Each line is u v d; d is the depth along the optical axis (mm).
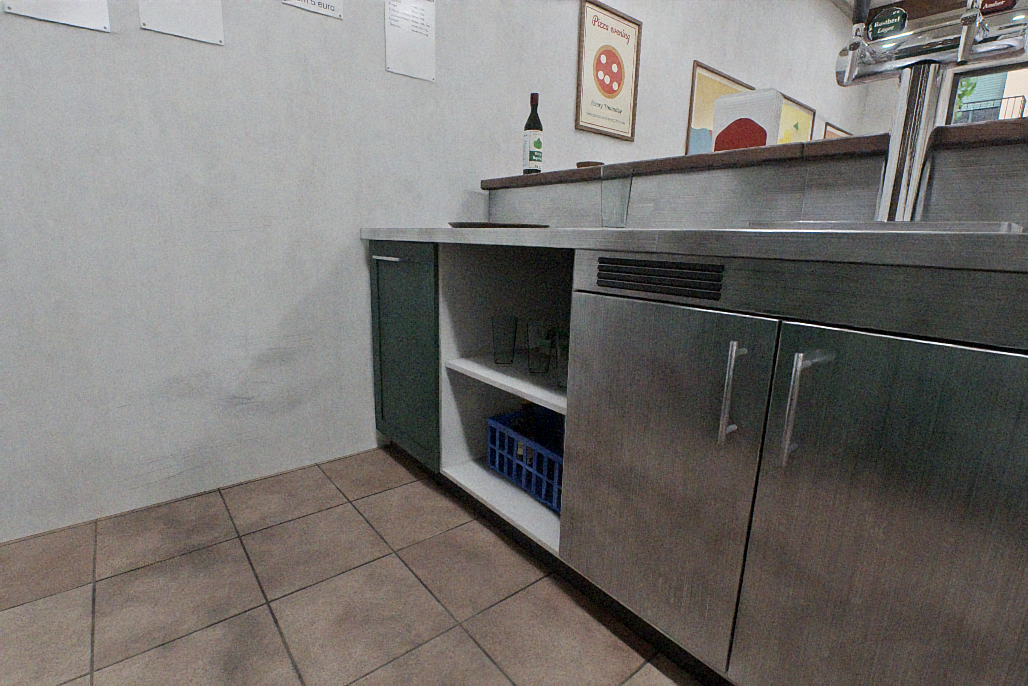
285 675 980
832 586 706
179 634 1070
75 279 1356
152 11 1348
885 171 983
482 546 1418
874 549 659
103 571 1258
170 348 1531
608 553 1052
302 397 1824
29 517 1384
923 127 927
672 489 905
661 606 956
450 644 1071
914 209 959
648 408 926
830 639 716
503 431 1546
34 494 1383
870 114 4734
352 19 1687
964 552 584
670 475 905
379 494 1687
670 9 2711
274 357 1734
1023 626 548
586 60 2387
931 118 923
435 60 1905
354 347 1916
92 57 1292
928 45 898
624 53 2542
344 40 1683
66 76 1267
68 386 1389
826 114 4244
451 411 1611
